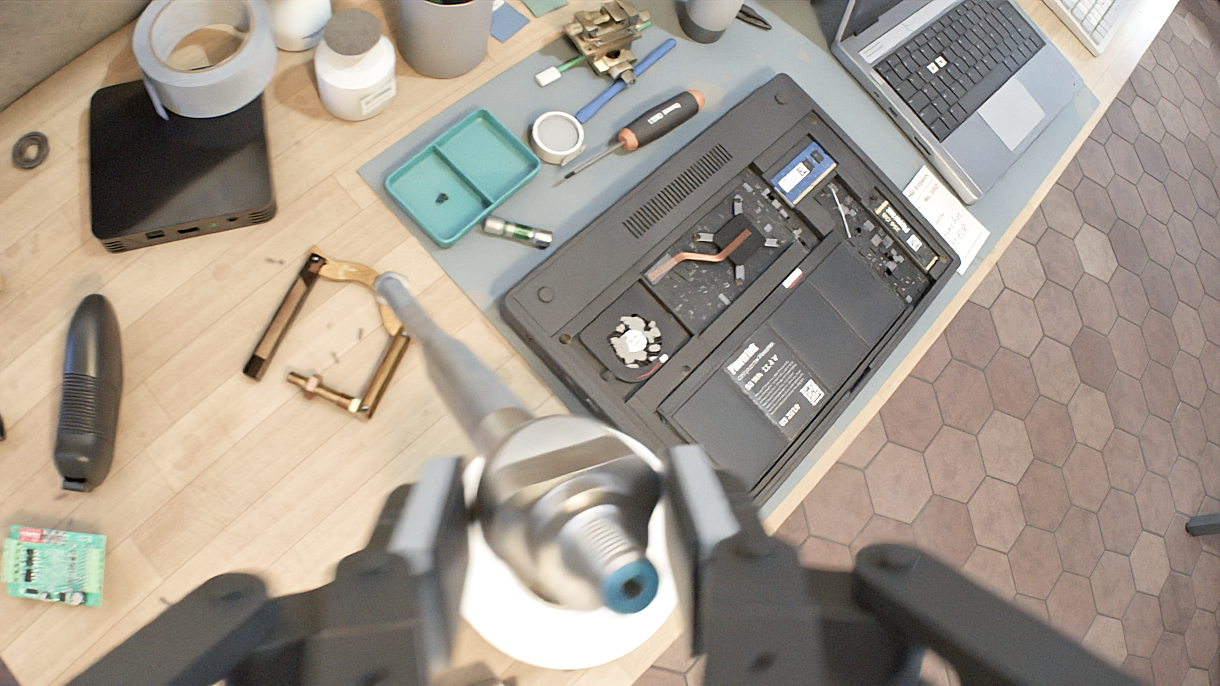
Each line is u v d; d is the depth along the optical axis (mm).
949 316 710
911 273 689
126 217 521
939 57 783
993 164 755
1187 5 2465
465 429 187
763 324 626
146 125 543
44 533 454
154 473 506
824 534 1476
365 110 599
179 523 502
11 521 467
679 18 726
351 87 570
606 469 136
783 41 751
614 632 454
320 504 532
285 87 611
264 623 91
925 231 696
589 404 583
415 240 603
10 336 501
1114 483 1697
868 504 1516
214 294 552
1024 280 1787
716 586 95
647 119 653
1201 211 2091
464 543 135
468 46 614
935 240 695
